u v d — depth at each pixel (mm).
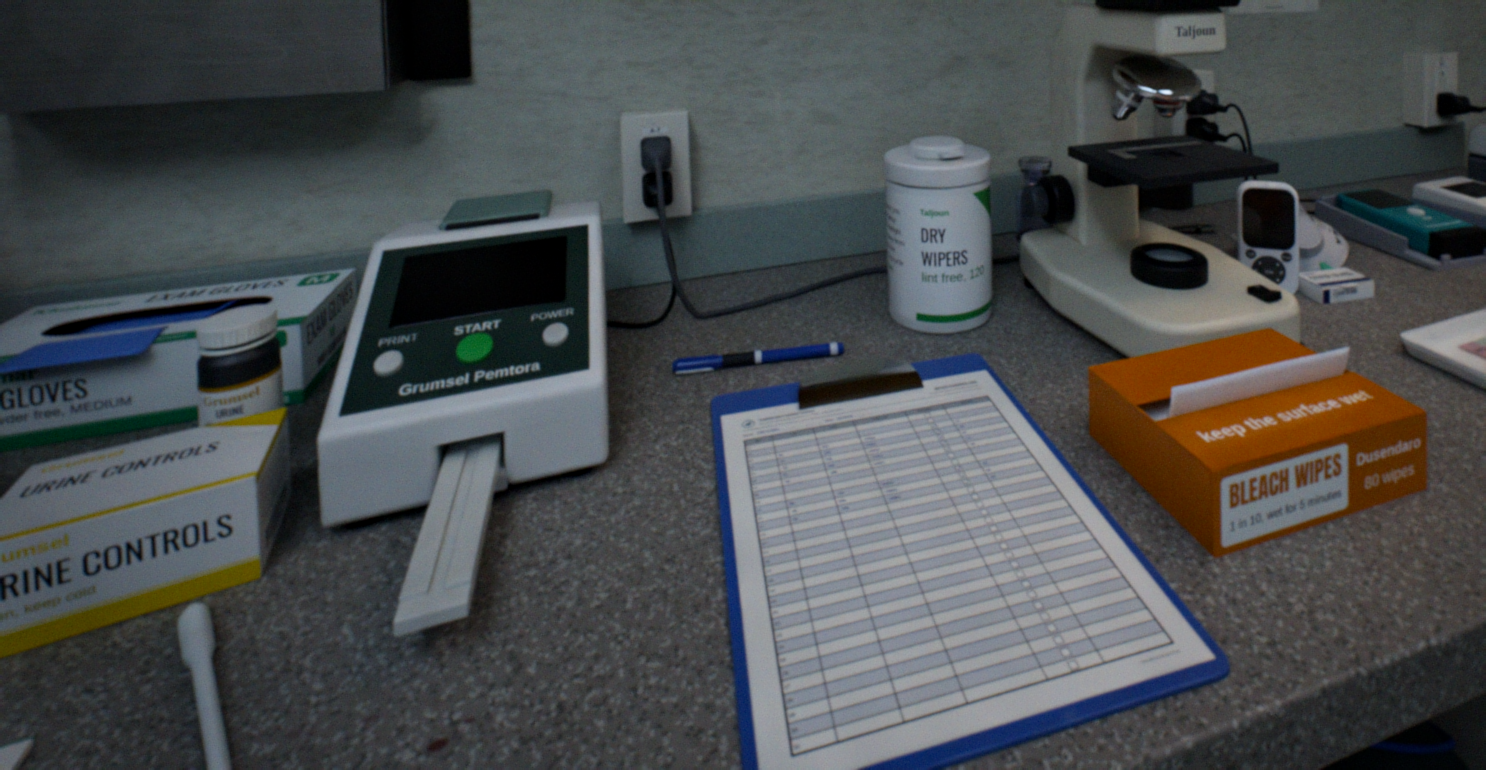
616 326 733
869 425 559
